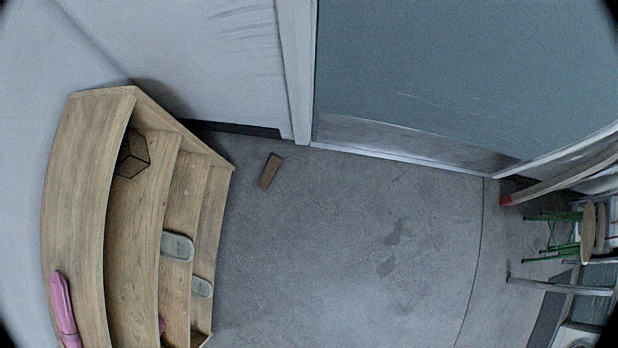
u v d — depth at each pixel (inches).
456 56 10.96
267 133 31.47
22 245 5.01
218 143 33.40
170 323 18.54
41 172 8.42
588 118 7.14
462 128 19.63
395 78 15.30
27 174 6.66
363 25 11.04
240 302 27.41
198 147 21.09
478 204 30.37
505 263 27.10
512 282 24.17
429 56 11.93
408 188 31.38
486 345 22.32
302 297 27.70
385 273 28.33
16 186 5.25
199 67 17.24
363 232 29.95
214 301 27.31
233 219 30.54
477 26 7.95
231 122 29.79
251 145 33.24
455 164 30.59
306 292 27.90
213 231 28.35
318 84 18.32
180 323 18.65
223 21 11.78
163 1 9.35
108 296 12.89
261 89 20.29
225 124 30.20
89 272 7.38
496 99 13.18
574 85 6.16
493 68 10.33
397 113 20.39
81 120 9.91
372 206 30.84
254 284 28.18
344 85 17.77
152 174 16.05
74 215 8.23
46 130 8.66
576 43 3.48
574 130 10.08
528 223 28.69
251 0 10.05
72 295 6.71
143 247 14.48
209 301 25.71
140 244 14.53
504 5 5.60
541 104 10.58
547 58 6.48
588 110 6.50
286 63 15.14
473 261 27.89
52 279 5.49
